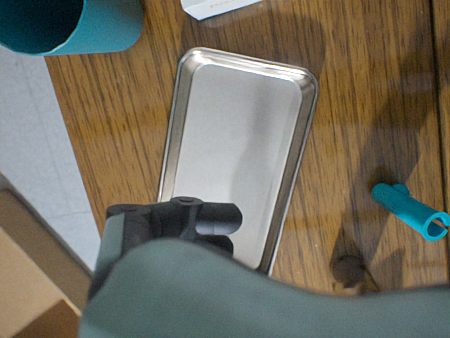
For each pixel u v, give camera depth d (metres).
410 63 0.316
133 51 0.345
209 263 0.073
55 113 1.161
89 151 0.377
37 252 1.183
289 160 0.347
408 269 0.365
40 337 1.400
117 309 0.072
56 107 1.156
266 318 0.062
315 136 0.343
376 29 0.313
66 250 1.289
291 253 0.377
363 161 0.343
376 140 0.337
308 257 0.375
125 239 0.100
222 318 0.063
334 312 0.060
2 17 0.246
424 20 0.306
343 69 0.325
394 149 0.336
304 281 0.383
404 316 0.054
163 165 0.350
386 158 0.340
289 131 0.344
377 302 0.060
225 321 0.063
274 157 0.352
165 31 0.336
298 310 0.062
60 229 1.270
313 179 0.354
